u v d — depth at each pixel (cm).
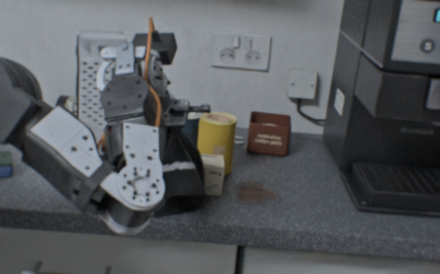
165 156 99.5
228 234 103.7
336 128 134.7
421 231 107.3
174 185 101.1
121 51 80.3
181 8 143.3
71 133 70.1
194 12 143.7
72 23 144.5
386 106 106.1
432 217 112.8
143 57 80.3
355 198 115.5
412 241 104.2
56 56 147.4
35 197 106.6
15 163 119.8
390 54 102.9
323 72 148.9
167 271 108.8
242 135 147.9
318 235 103.8
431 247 104.7
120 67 78.5
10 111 68.0
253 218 106.3
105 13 143.7
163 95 87.0
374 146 125.9
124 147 70.8
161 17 144.1
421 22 100.8
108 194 68.2
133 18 144.1
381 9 107.2
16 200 104.9
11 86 68.2
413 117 106.8
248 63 147.0
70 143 69.3
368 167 123.2
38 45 146.4
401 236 104.8
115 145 71.5
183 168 100.9
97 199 68.9
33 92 73.6
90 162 68.8
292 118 153.2
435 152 126.4
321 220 107.9
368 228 106.6
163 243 106.8
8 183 111.0
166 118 91.4
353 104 123.0
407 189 114.1
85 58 118.6
